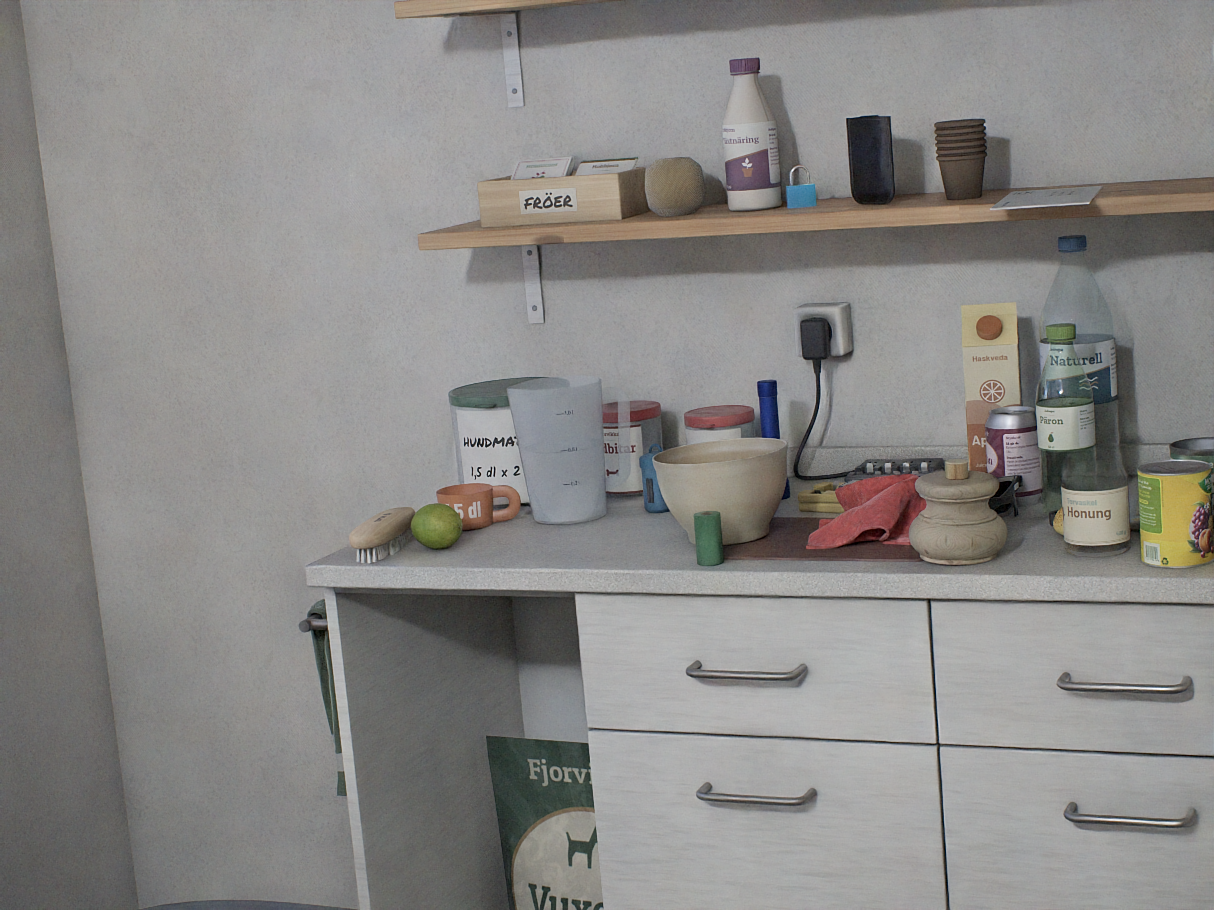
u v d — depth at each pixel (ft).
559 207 9.629
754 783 8.543
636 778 8.739
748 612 8.410
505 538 9.253
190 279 11.091
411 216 10.540
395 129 10.481
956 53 9.382
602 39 9.988
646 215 9.656
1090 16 9.138
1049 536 8.453
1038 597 7.896
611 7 9.941
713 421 9.666
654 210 9.505
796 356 9.928
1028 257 9.435
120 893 11.865
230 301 11.025
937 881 8.328
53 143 11.248
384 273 10.657
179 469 11.344
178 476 11.355
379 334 10.734
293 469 11.077
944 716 8.187
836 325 9.668
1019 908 8.222
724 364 10.070
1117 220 9.259
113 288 11.281
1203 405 9.273
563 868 10.145
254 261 10.926
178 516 11.404
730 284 9.982
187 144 10.942
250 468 11.175
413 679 9.791
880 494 8.571
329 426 10.946
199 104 10.870
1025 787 8.119
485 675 10.420
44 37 11.143
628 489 9.860
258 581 11.292
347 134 10.586
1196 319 9.214
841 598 8.253
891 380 9.778
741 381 10.054
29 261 11.212
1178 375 9.288
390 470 10.861
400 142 10.484
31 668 11.206
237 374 11.094
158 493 11.424
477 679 10.346
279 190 10.791
